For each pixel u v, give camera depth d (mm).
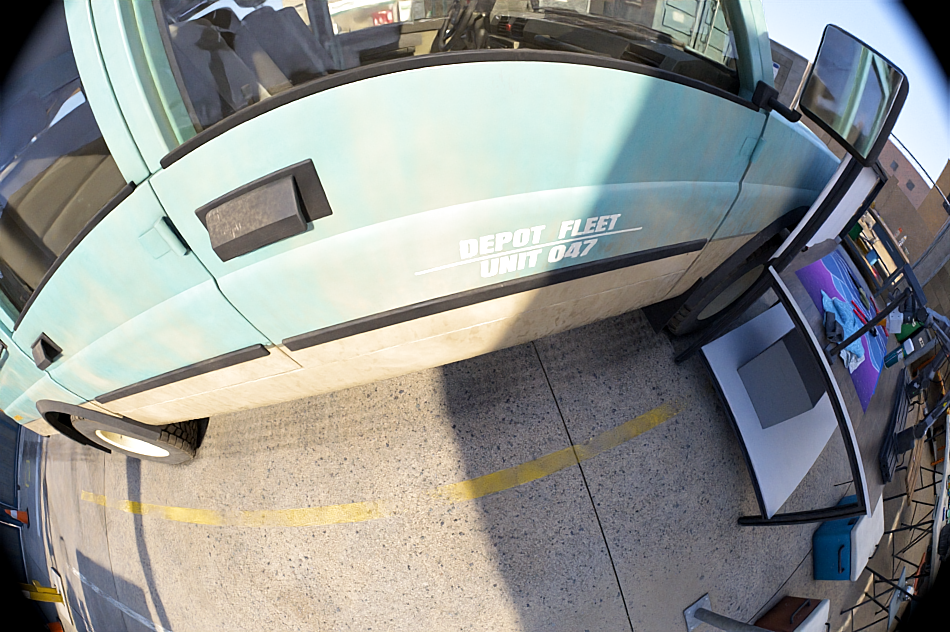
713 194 456
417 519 996
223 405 625
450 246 409
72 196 243
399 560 901
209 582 682
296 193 258
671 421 1161
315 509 988
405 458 1126
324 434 1166
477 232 402
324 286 394
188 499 901
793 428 842
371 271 402
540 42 552
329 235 342
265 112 200
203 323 362
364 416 1216
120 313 267
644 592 766
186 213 231
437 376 1315
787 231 1991
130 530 663
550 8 804
